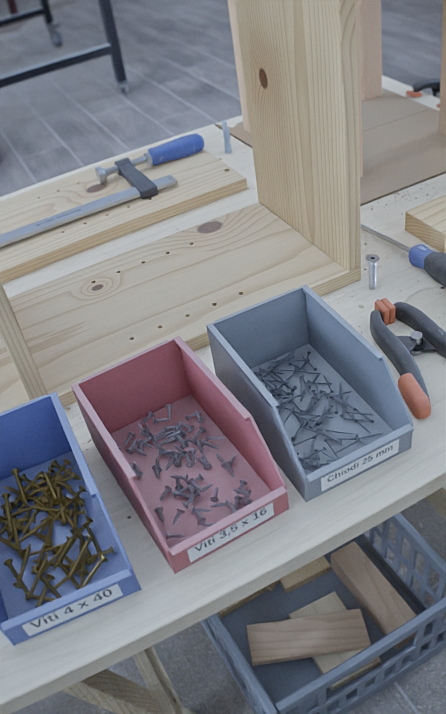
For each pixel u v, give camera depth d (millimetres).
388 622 930
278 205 830
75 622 485
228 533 514
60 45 3620
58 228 896
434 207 803
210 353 695
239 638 982
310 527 525
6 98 3028
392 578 1024
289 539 519
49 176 2288
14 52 3665
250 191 942
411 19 3224
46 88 3048
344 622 947
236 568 506
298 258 771
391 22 3210
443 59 928
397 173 925
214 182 937
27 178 2303
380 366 560
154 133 2447
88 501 567
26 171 2350
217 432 608
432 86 1135
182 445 581
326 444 582
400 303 684
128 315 730
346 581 1011
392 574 1020
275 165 792
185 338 689
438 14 3257
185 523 539
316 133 678
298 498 547
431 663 920
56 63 2596
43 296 779
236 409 528
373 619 970
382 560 1034
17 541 532
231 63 2960
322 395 622
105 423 612
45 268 858
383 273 761
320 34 595
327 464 566
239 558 512
